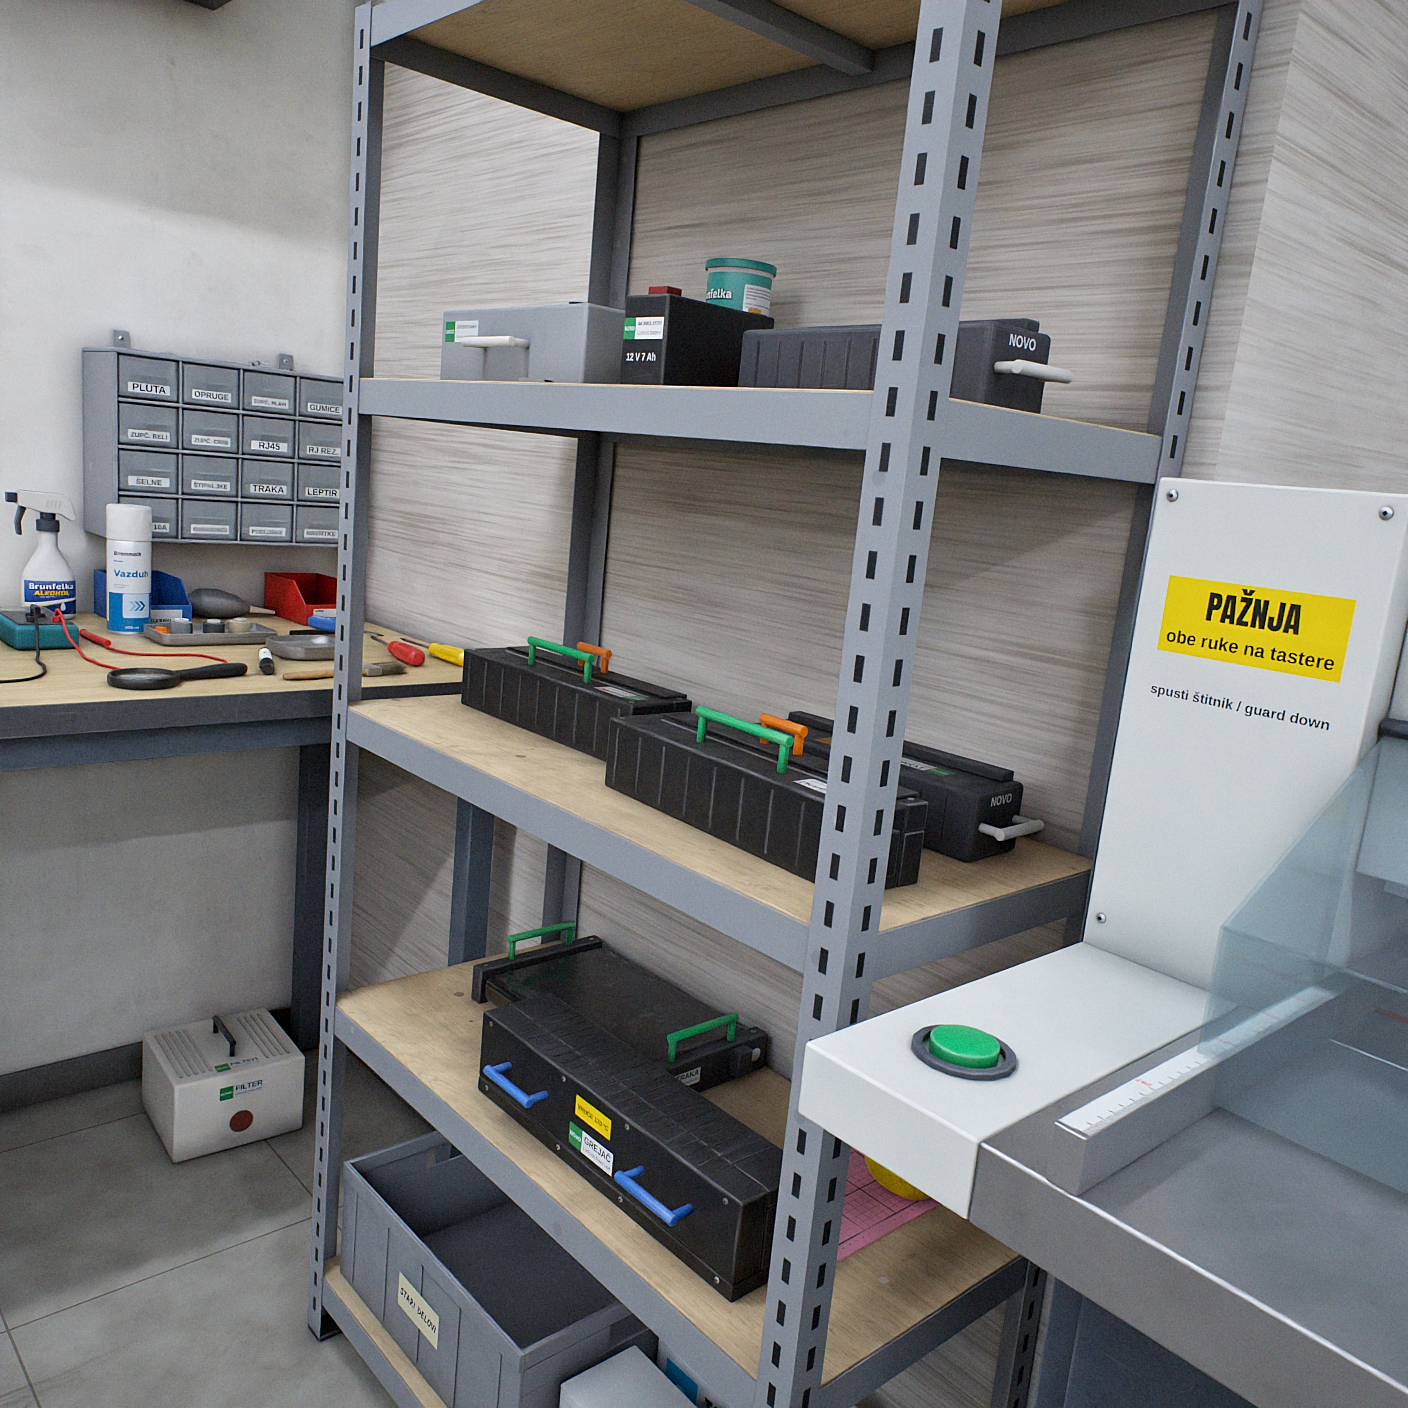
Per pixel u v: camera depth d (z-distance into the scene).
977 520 1.248
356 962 2.415
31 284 1.909
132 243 1.992
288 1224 1.905
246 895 2.360
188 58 1.993
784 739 1.064
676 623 1.616
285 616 2.182
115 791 2.153
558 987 1.587
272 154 2.110
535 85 1.532
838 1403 1.020
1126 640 1.125
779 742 1.069
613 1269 1.140
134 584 1.869
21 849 2.069
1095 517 1.148
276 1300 1.740
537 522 1.848
